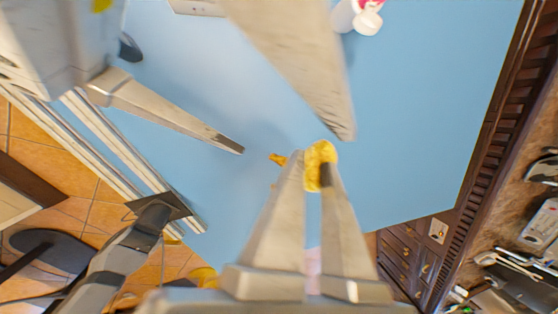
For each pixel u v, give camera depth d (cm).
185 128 13.1
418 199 69.5
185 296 5.6
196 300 5.4
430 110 49.0
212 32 32.3
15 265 110.3
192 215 49.6
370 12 27.0
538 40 44.4
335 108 7.1
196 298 5.5
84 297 24.3
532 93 48.3
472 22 39.0
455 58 42.6
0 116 87.8
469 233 84.2
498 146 60.1
